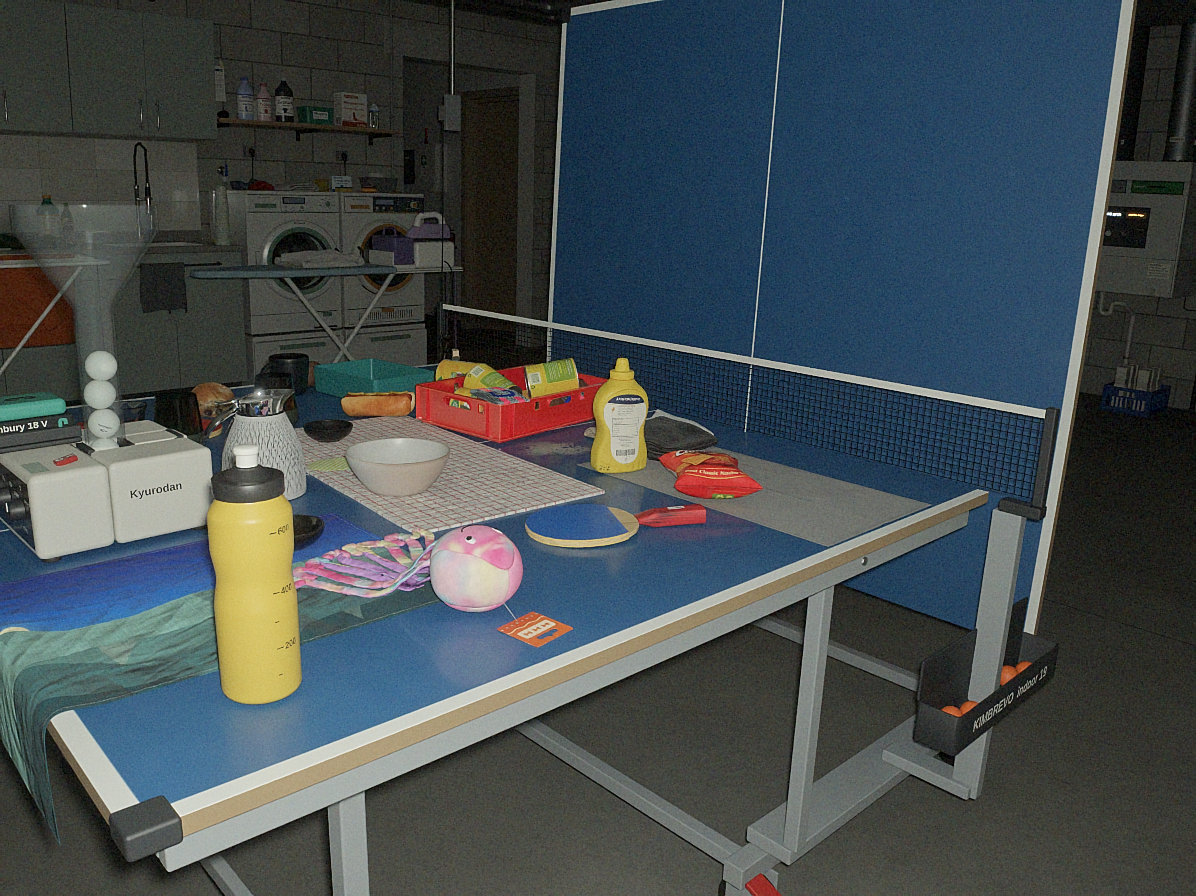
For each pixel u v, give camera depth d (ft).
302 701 2.836
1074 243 5.692
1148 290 19.061
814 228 7.025
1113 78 5.411
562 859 5.868
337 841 3.188
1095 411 19.930
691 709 7.689
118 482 3.899
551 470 5.285
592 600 3.629
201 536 4.152
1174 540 12.010
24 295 11.169
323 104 20.468
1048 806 6.492
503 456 5.537
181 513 4.119
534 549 4.135
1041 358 5.922
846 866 5.864
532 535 4.256
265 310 18.527
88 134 16.805
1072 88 5.586
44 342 11.555
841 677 8.277
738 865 5.037
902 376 6.644
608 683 3.378
